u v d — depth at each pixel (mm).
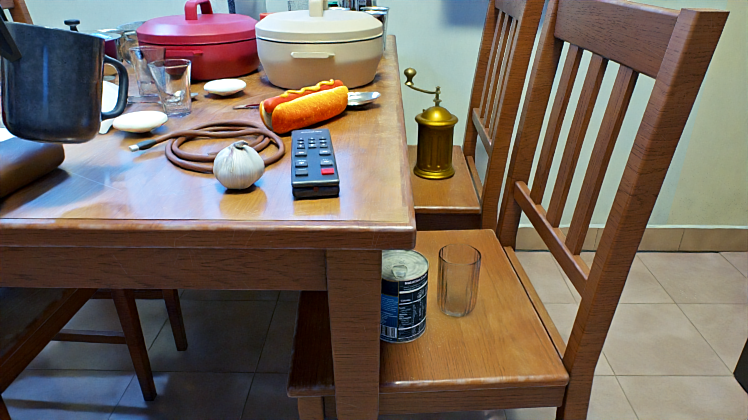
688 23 528
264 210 498
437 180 1324
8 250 544
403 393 733
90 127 495
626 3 654
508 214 1040
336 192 520
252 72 1056
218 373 1341
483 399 747
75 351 1411
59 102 465
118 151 643
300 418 732
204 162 610
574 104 1658
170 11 1546
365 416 625
